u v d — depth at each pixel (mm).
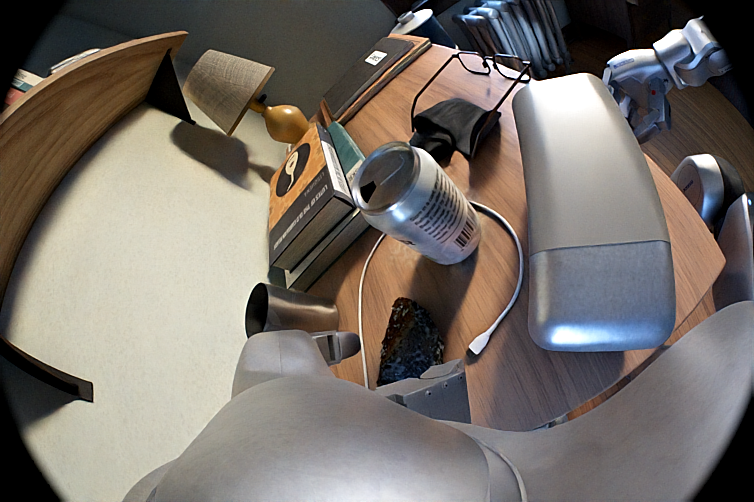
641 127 136
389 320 266
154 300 229
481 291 209
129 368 156
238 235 418
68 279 125
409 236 170
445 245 188
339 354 175
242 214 457
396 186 148
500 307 193
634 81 118
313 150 373
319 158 346
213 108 392
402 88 398
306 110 958
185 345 235
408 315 216
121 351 158
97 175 204
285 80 818
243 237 426
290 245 329
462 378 92
